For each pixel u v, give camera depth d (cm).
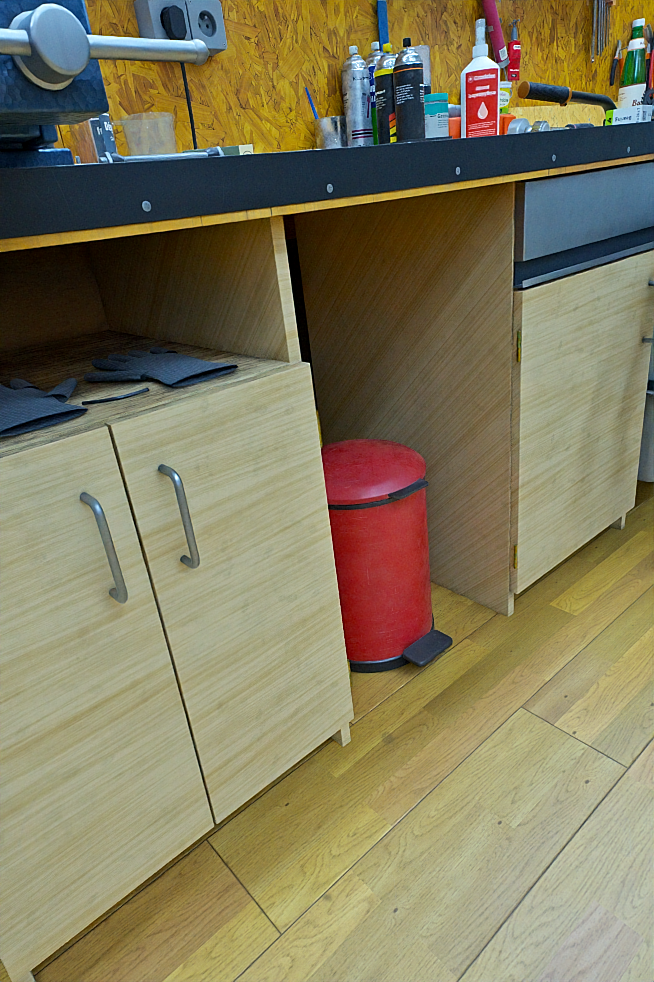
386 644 115.3
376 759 100.0
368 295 125.4
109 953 78.9
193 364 75.8
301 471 79.5
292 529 81.0
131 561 67.1
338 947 76.4
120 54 40.0
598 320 117.7
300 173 66.4
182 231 83.9
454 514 129.1
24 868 68.3
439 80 169.7
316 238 130.7
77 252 107.1
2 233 50.4
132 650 70.0
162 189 57.6
